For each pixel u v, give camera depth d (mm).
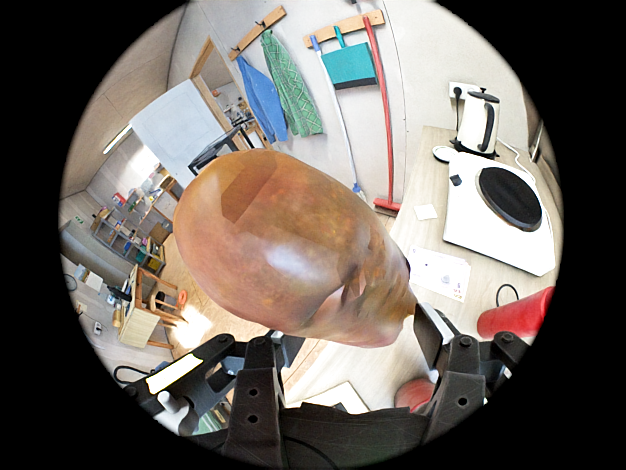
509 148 285
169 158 1383
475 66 207
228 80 3812
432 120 539
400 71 444
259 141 2580
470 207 211
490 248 170
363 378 171
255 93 891
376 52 395
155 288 1987
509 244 136
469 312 161
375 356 190
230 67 838
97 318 464
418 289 232
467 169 259
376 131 800
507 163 265
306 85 770
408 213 334
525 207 130
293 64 610
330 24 377
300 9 333
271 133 1163
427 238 281
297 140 1260
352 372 184
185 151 1512
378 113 698
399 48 352
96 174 1314
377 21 278
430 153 429
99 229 1242
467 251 224
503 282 149
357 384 167
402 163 860
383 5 203
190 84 1162
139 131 959
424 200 337
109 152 1392
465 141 336
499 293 144
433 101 463
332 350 221
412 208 338
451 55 243
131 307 751
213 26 476
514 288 126
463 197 233
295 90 753
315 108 896
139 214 2454
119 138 1428
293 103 833
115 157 1619
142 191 2408
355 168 1153
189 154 1568
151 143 1136
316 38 460
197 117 1446
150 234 2766
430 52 290
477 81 249
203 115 1492
